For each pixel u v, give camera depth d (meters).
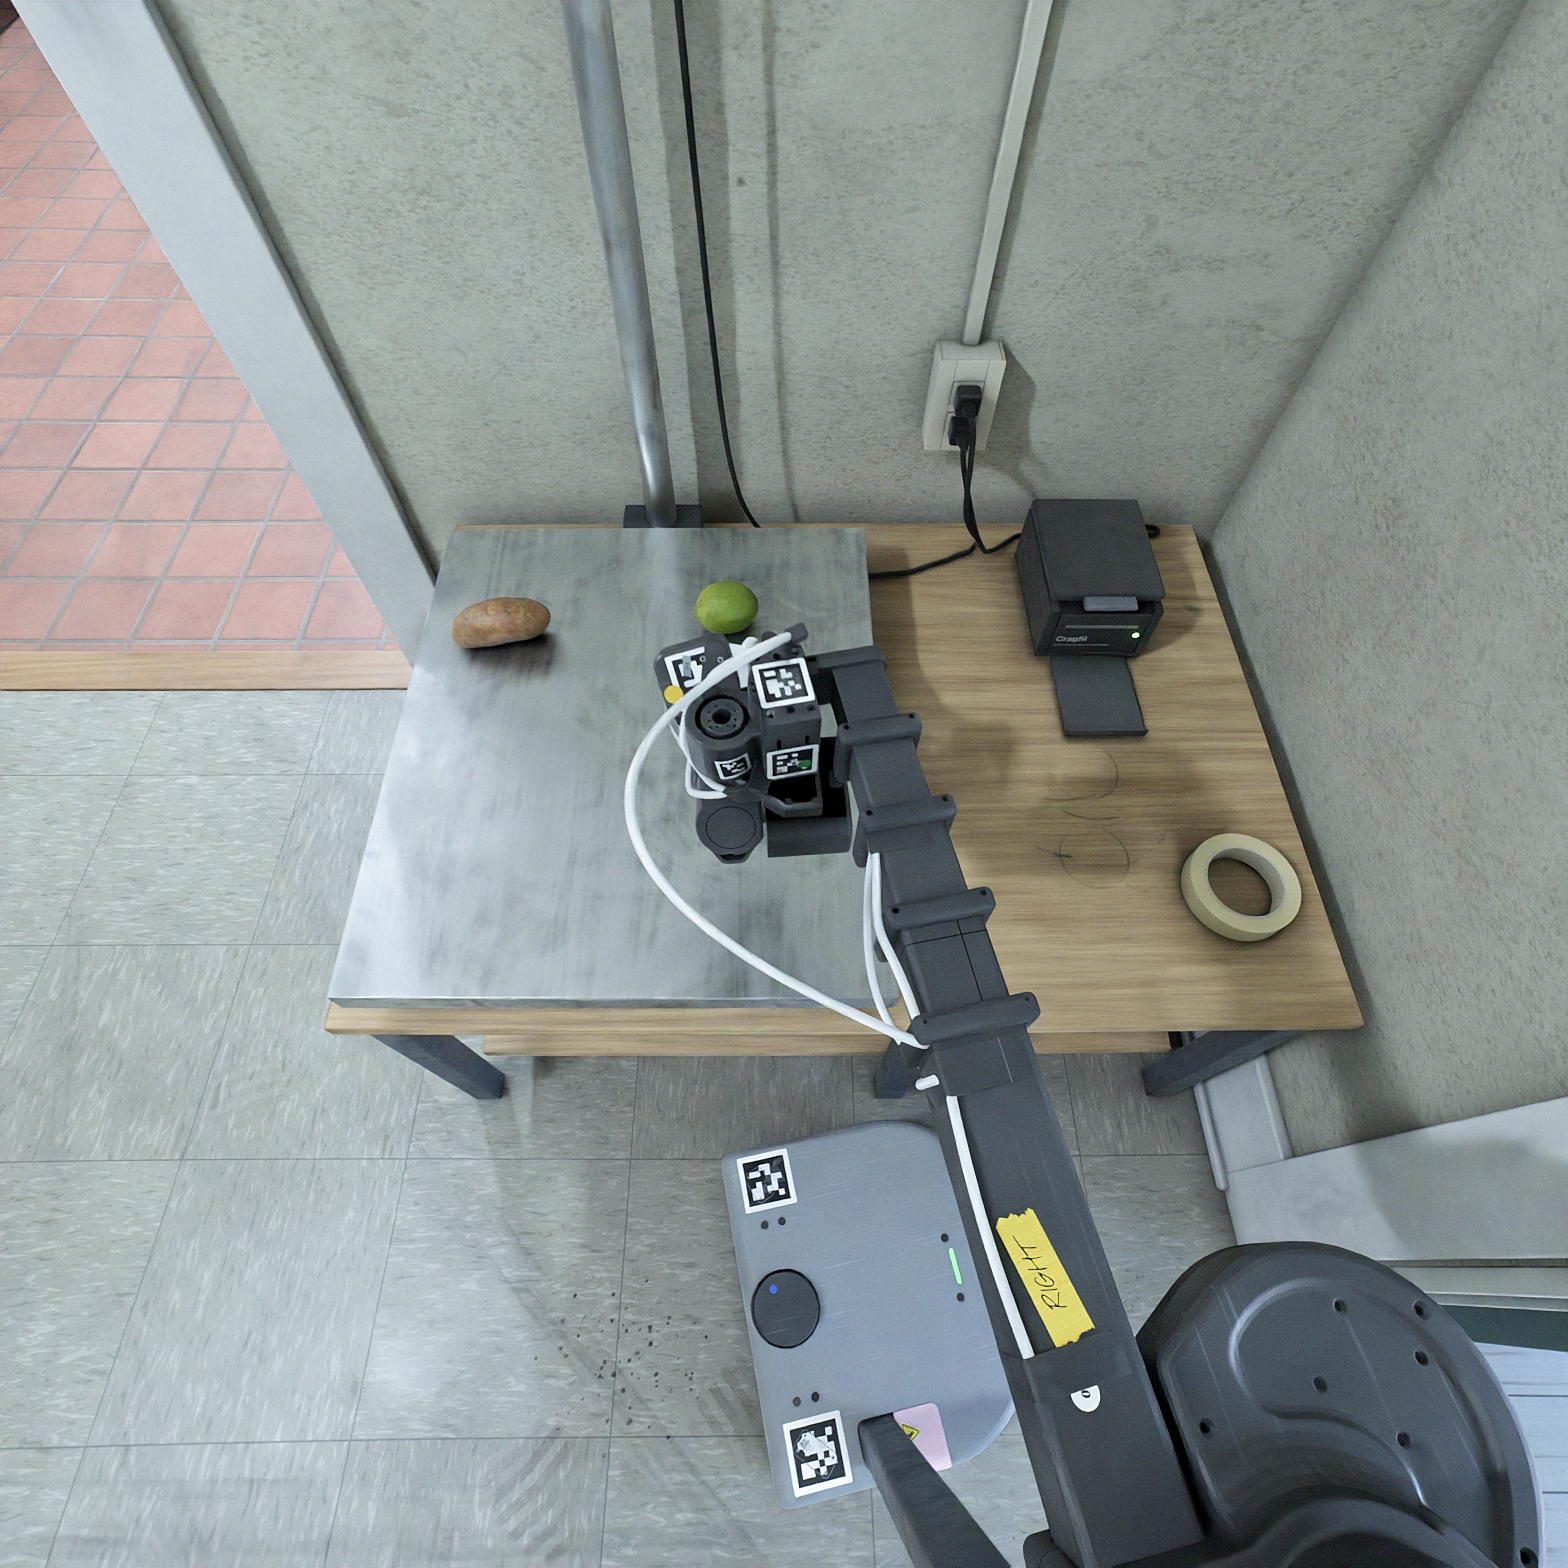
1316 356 0.960
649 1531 0.950
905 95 0.745
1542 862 0.680
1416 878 0.812
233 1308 1.054
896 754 0.466
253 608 1.629
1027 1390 0.321
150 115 0.740
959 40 0.713
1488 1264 0.735
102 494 1.785
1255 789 0.940
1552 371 0.673
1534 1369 1.034
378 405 1.005
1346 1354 0.327
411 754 0.864
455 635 0.906
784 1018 0.811
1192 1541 0.296
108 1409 1.004
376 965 0.753
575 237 0.845
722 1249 1.090
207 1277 1.070
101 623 1.608
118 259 2.229
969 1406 0.878
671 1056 1.212
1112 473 1.100
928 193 0.813
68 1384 1.016
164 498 1.780
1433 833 0.791
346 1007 0.764
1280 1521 0.284
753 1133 1.161
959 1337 0.908
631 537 1.020
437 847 0.812
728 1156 1.002
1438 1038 0.786
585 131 0.701
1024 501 1.140
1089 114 0.759
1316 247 0.860
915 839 0.437
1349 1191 0.879
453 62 0.723
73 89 0.724
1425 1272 0.805
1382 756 0.857
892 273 0.878
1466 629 0.753
